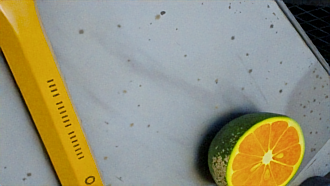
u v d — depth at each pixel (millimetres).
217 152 281
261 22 299
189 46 275
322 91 352
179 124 288
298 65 329
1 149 233
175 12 263
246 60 302
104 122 259
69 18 231
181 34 269
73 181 241
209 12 275
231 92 303
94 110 254
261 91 318
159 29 260
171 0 259
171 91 278
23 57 207
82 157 237
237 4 284
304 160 365
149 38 259
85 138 237
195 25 273
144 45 258
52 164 250
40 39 208
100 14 239
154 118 277
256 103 319
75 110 231
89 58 243
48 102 219
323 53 920
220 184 285
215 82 294
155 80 269
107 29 244
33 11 204
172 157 293
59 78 218
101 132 260
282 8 305
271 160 295
